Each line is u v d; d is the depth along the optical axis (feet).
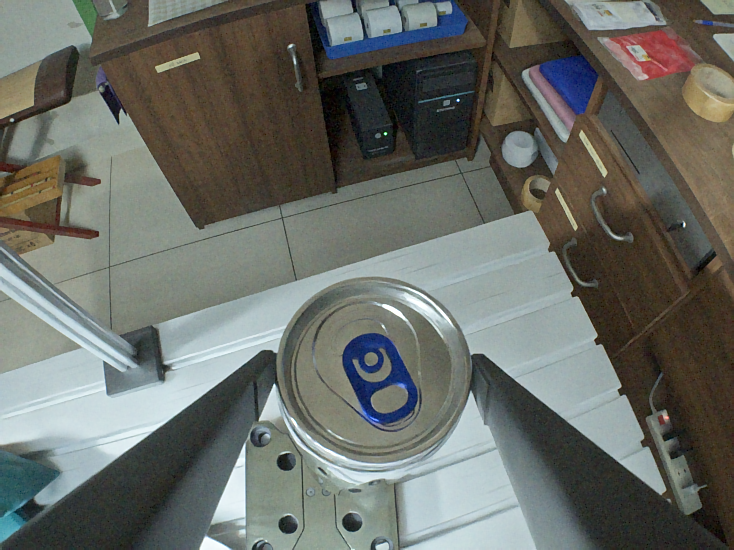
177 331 1.597
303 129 4.250
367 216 5.175
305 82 3.799
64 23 4.063
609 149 2.983
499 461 1.367
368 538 1.220
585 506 0.221
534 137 4.990
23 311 4.893
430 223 5.100
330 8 3.920
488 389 0.411
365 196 5.289
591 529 0.204
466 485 1.343
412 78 4.349
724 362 2.431
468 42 3.965
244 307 1.624
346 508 1.258
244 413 0.382
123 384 1.481
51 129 5.107
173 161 4.124
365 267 1.666
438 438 0.425
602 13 2.786
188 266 5.024
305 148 4.466
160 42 3.074
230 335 1.582
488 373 0.435
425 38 3.952
